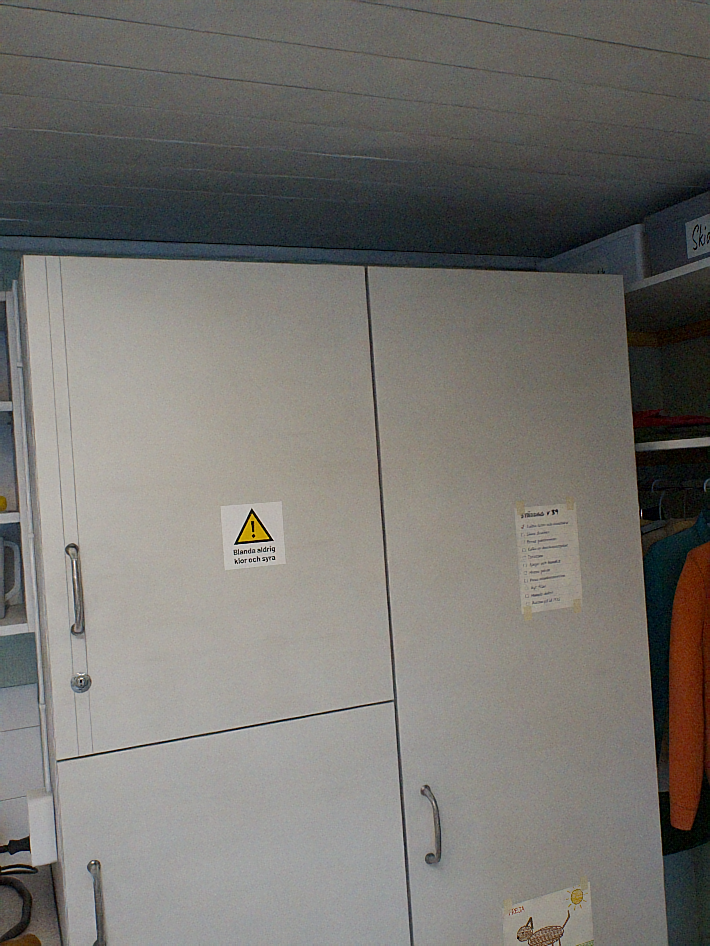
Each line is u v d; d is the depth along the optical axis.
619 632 1.777
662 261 1.941
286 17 1.083
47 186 1.619
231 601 1.464
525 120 1.461
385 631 1.573
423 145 1.544
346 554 1.548
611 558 1.774
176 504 1.433
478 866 1.633
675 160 1.720
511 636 1.676
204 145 1.476
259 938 1.465
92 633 1.375
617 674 1.771
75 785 1.358
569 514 1.736
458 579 1.635
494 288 1.685
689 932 2.589
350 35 1.138
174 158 1.525
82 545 1.373
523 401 1.703
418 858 1.585
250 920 1.460
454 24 1.128
